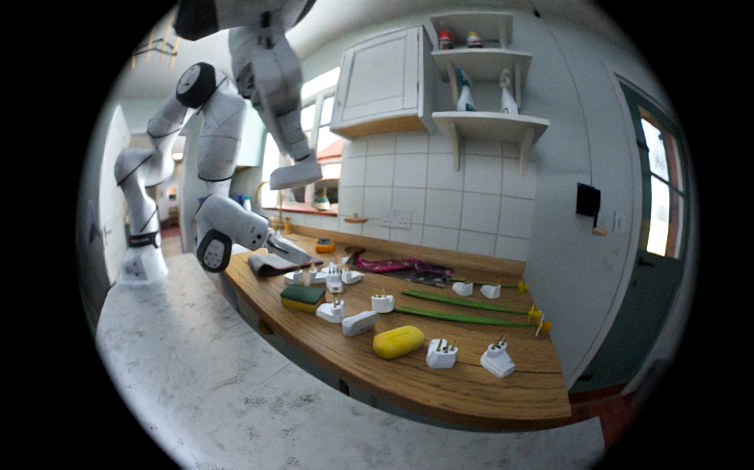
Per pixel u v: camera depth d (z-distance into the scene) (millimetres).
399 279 579
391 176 804
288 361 190
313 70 971
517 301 423
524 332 289
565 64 308
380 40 548
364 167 861
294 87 101
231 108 220
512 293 474
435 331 327
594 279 431
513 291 487
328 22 644
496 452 64
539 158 515
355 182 895
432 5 483
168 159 238
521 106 501
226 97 203
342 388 312
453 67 503
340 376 232
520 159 542
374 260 752
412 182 764
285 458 55
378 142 809
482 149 612
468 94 493
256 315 455
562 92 380
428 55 545
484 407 145
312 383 164
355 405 143
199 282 309
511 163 569
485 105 573
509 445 66
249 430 69
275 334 403
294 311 350
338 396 152
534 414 104
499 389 169
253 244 355
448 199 706
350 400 149
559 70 343
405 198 788
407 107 562
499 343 233
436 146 694
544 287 559
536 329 289
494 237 640
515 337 280
